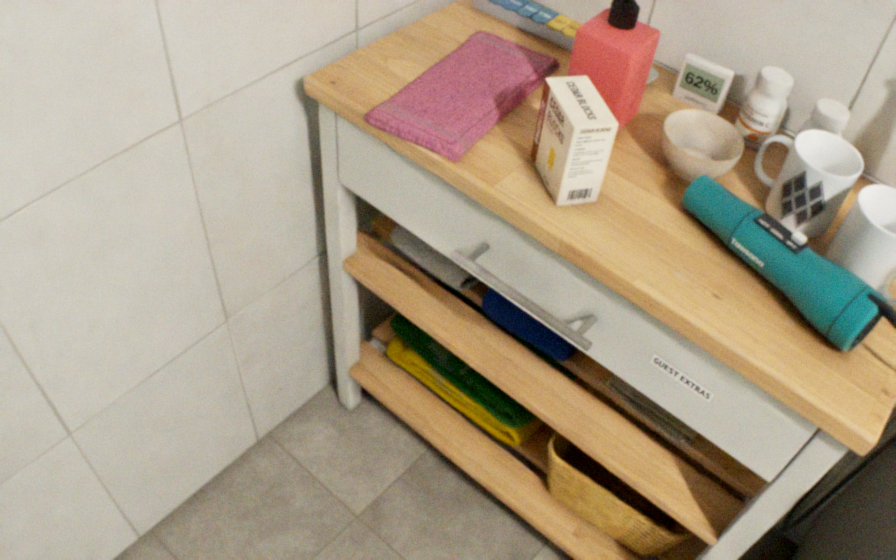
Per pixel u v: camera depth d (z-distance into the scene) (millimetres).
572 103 768
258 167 1045
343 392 1513
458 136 872
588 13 1075
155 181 908
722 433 800
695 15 957
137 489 1242
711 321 727
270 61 947
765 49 914
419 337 1330
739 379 739
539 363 1091
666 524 1252
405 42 1029
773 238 735
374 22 1064
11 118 704
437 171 877
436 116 900
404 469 1469
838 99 881
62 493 1086
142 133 850
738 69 958
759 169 852
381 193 1008
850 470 1195
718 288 758
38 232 807
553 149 804
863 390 681
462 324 1130
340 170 1048
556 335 1074
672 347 783
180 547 1328
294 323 1351
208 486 1414
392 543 1366
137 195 897
